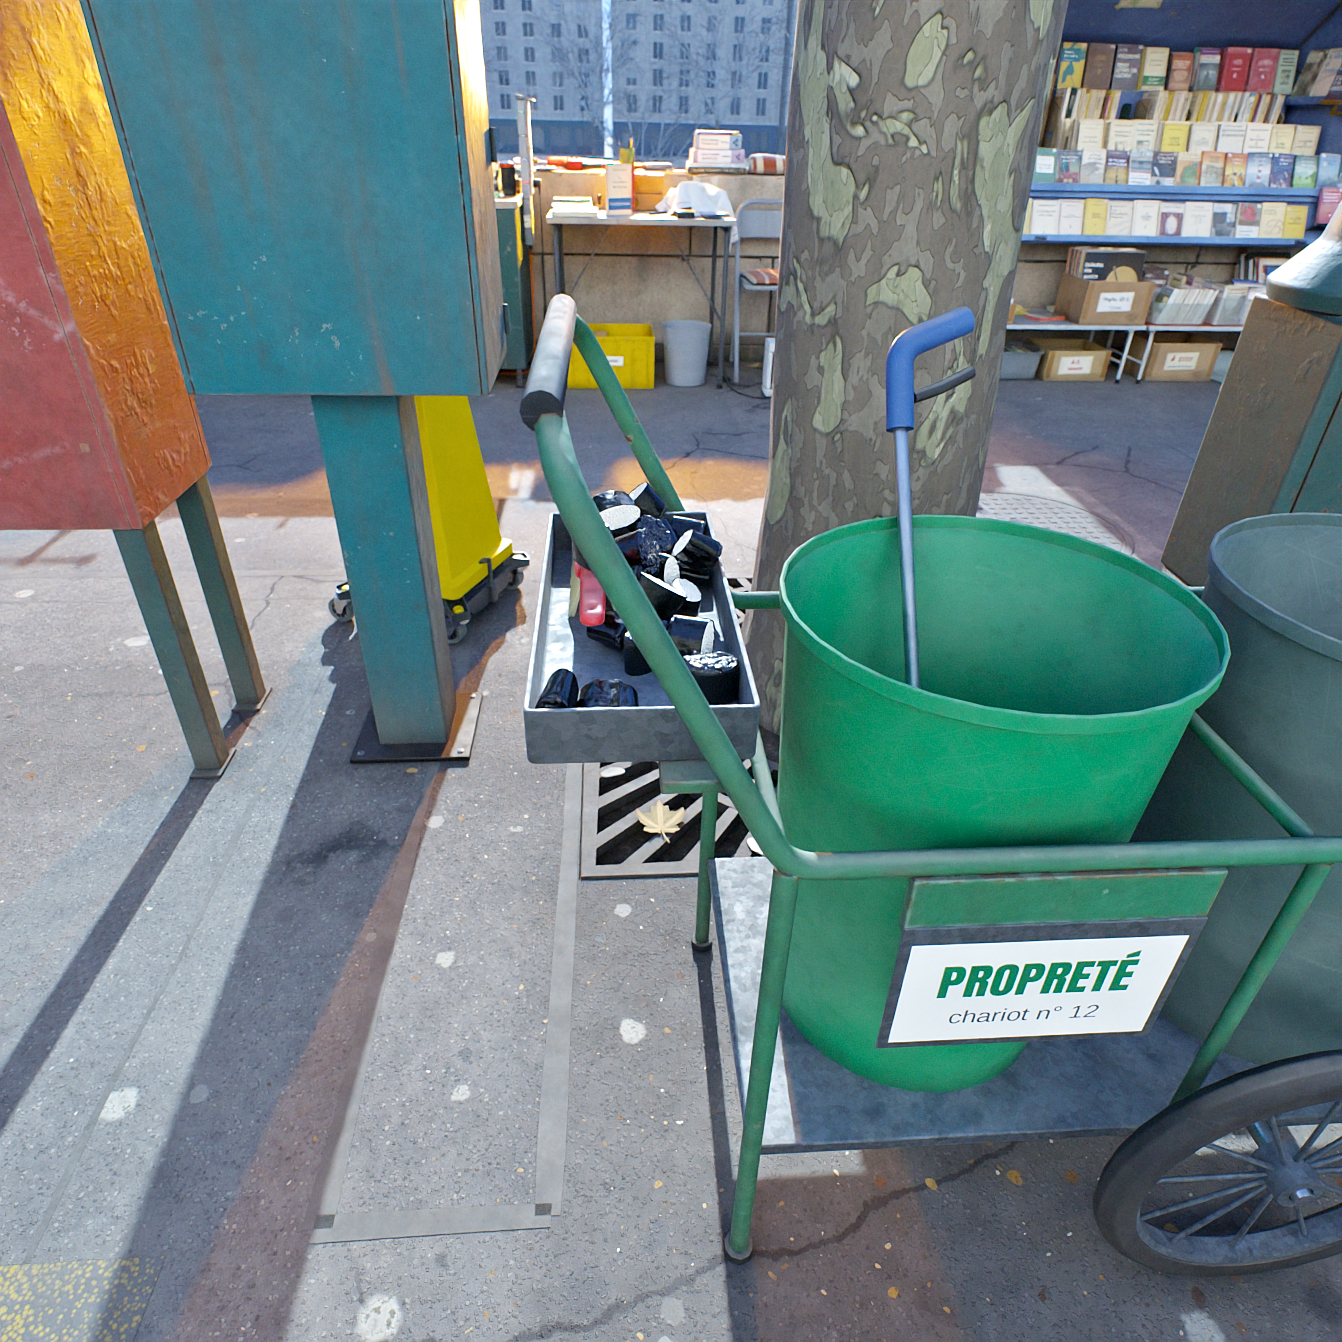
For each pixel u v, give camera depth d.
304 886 1.483
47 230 1.214
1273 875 0.892
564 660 0.778
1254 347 1.649
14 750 1.778
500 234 3.809
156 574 1.500
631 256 4.473
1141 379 4.623
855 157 1.339
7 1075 1.184
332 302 1.281
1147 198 4.307
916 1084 0.969
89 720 1.870
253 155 1.176
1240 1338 0.956
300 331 1.299
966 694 1.080
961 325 0.958
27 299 1.252
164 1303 0.963
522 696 1.982
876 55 1.263
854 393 1.496
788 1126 0.941
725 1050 1.239
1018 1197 1.077
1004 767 0.698
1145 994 0.779
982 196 1.352
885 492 1.566
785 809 0.925
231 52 1.115
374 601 1.625
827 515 1.635
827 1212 1.057
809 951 0.954
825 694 0.772
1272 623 0.810
